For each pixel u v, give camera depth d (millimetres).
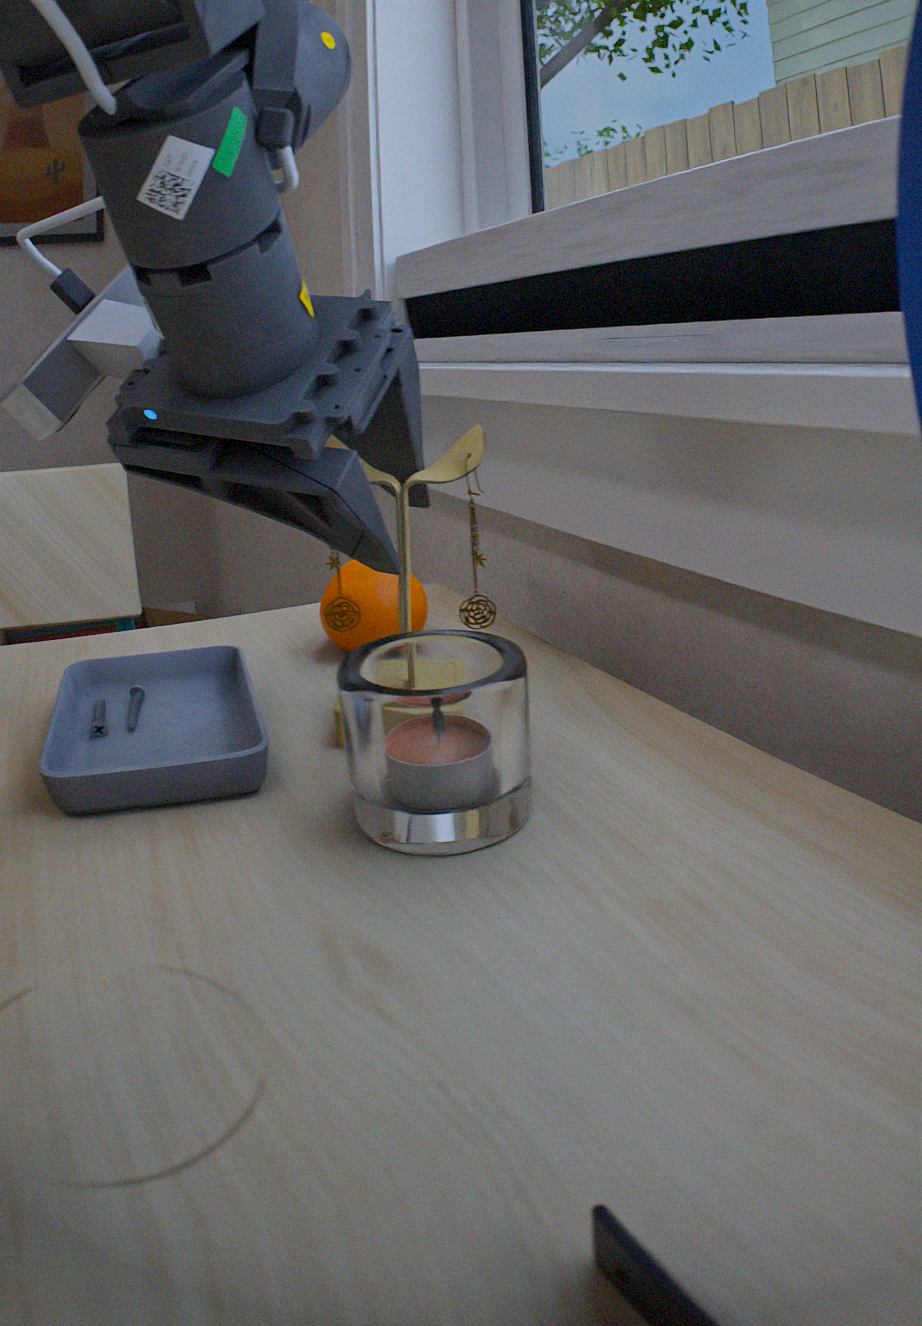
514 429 590
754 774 297
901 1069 144
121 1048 159
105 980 184
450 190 869
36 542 773
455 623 502
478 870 248
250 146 258
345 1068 160
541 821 277
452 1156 133
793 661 391
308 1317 90
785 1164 123
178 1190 118
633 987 188
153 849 254
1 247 1910
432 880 243
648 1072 156
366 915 224
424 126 853
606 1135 138
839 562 344
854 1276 92
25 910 210
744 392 350
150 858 248
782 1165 123
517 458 589
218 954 201
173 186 243
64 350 319
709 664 446
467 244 690
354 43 860
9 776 296
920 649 324
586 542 549
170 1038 165
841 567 343
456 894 235
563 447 535
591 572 546
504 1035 172
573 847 259
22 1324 76
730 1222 111
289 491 304
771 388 336
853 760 356
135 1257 98
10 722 348
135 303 354
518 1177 127
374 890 237
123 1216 108
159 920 215
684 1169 126
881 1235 100
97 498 804
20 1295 82
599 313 558
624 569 513
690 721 350
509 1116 145
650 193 479
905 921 198
